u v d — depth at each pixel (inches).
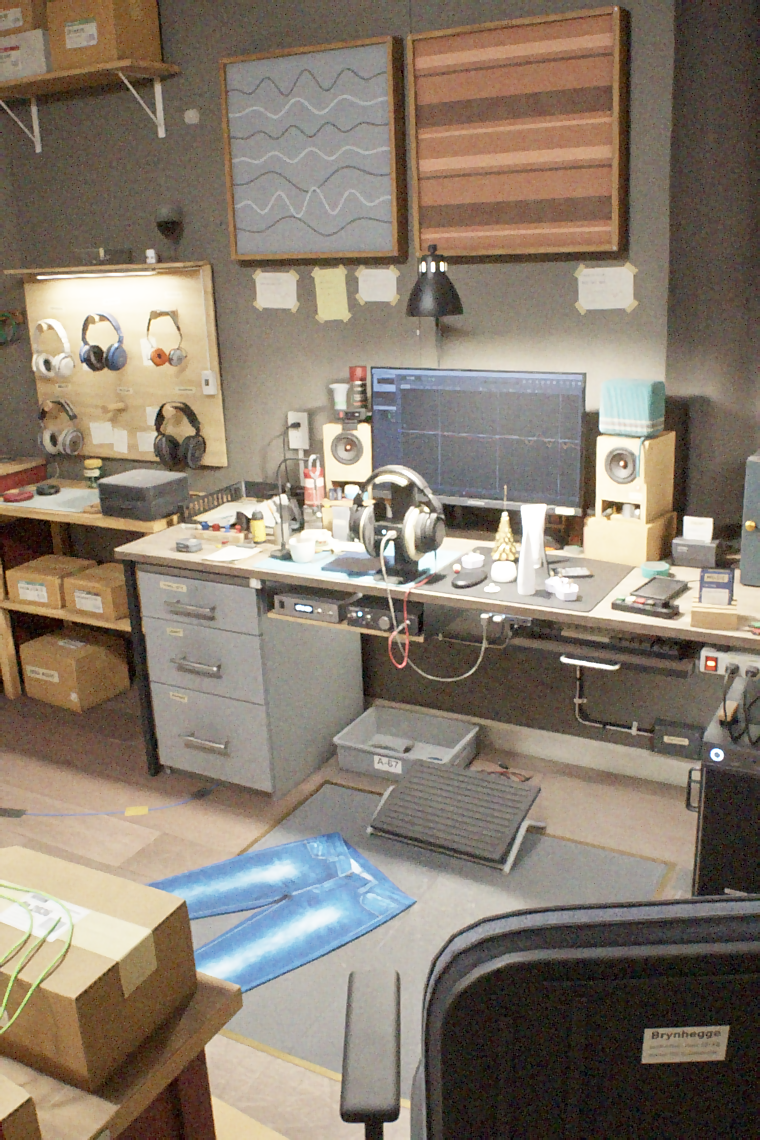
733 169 97.16
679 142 100.23
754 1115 35.40
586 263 109.51
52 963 35.99
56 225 142.75
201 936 98.11
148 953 37.96
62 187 140.37
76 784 127.07
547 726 127.83
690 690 117.51
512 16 105.72
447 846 107.75
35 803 122.97
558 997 33.21
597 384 112.70
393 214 115.46
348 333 125.62
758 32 93.68
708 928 33.20
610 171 103.47
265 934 97.77
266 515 124.62
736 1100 35.10
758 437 104.42
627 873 104.97
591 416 114.05
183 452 136.56
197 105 126.62
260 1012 87.98
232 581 113.94
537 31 102.79
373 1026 49.55
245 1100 78.67
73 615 140.90
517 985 33.01
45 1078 36.62
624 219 105.84
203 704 121.43
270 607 111.53
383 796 115.96
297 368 130.51
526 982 32.96
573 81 102.30
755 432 104.40
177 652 121.06
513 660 127.51
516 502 109.38
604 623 92.07
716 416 104.15
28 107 139.32
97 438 148.50
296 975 92.38
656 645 92.87
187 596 117.79
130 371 142.06
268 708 117.76
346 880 105.33
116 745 136.69
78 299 142.93
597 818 115.13
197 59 124.78
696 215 101.58
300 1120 76.63
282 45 118.93
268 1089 79.66
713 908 33.49
